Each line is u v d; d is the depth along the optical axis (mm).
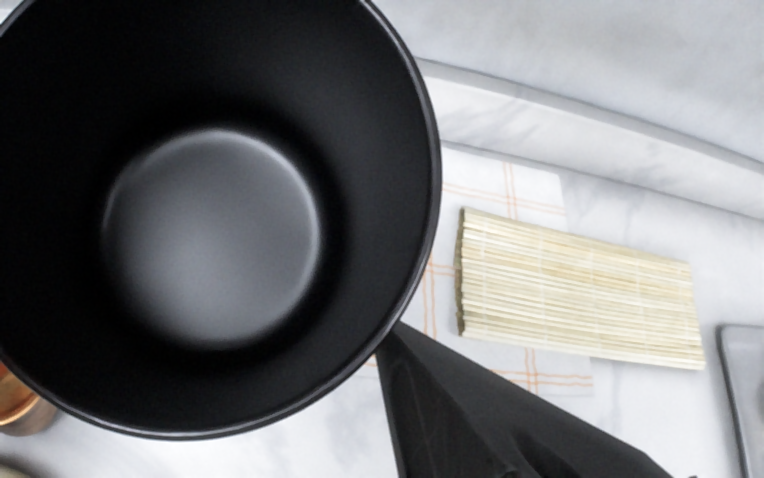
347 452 396
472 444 89
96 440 349
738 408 484
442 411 98
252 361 170
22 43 92
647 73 520
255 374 139
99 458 344
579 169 595
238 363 171
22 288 106
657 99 547
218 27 128
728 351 514
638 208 601
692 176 599
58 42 103
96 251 169
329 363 100
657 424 475
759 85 519
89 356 116
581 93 546
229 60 145
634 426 468
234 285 179
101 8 104
